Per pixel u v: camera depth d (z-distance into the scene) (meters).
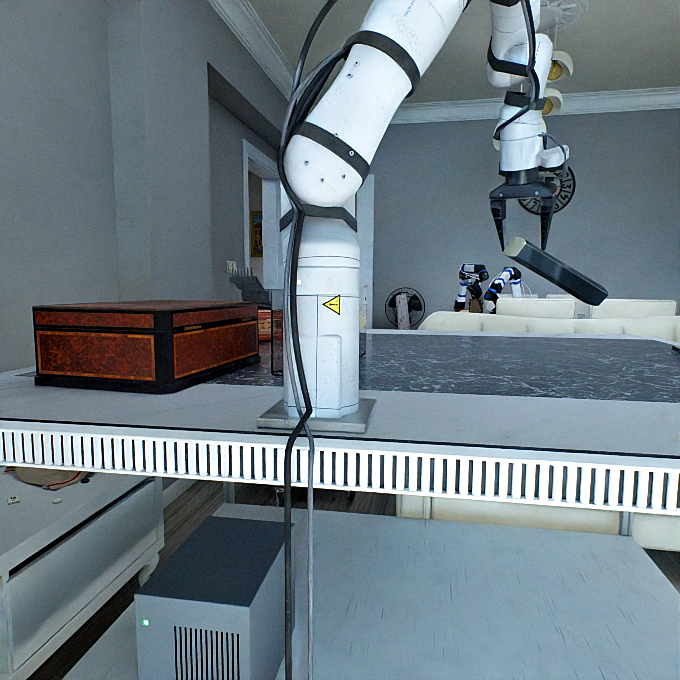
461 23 3.229
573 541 1.667
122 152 2.228
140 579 1.767
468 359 1.104
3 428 0.585
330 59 0.561
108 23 2.175
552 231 4.676
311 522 0.494
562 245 4.673
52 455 0.582
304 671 1.105
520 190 0.934
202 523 1.214
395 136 4.845
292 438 0.512
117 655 1.151
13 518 1.311
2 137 1.676
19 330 1.763
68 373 0.789
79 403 0.692
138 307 0.772
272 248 4.876
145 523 1.705
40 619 1.257
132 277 2.286
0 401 0.702
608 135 4.503
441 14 0.549
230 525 1.204
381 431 0.568
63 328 0.782
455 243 4.849
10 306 1.723
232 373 0.920
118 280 2.301
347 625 1.253
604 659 1.147
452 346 1.329
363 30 0.546
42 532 1.250
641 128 4.448
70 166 1.985
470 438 0.545
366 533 1.711
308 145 0.535
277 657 1.095
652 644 1.196
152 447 0.559
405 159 4.851
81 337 0.775
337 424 0.562
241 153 3.816
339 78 0.542
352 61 0.542
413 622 1.265
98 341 0.767
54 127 1.899
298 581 1.435
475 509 1.945
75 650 1.484
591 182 4.570
